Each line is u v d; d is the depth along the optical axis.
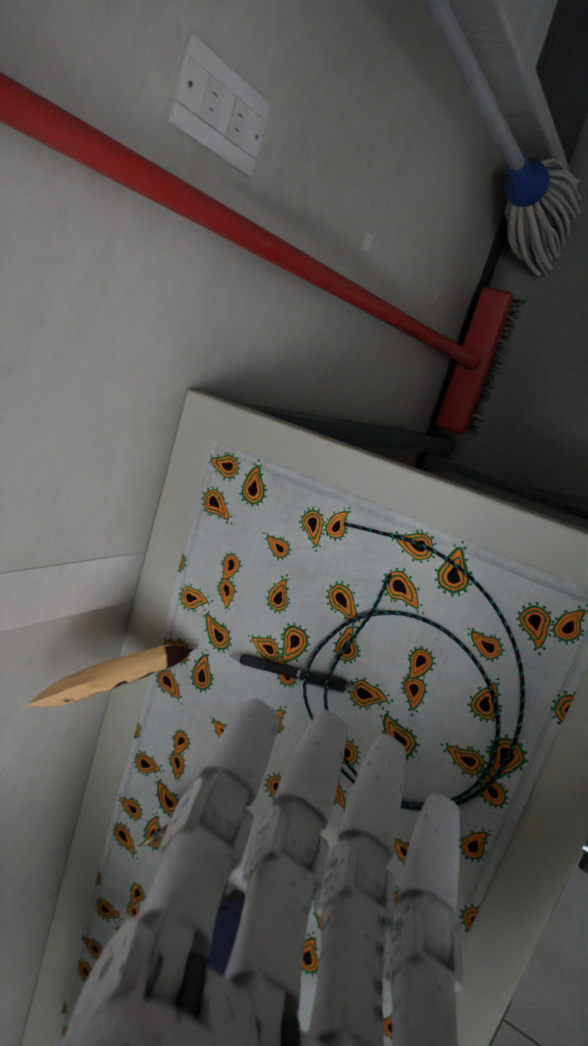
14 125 0.375
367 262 0.913
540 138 1.102
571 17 0.982
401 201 0.930
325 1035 0.119
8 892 0.753
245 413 0.658
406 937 0.149
